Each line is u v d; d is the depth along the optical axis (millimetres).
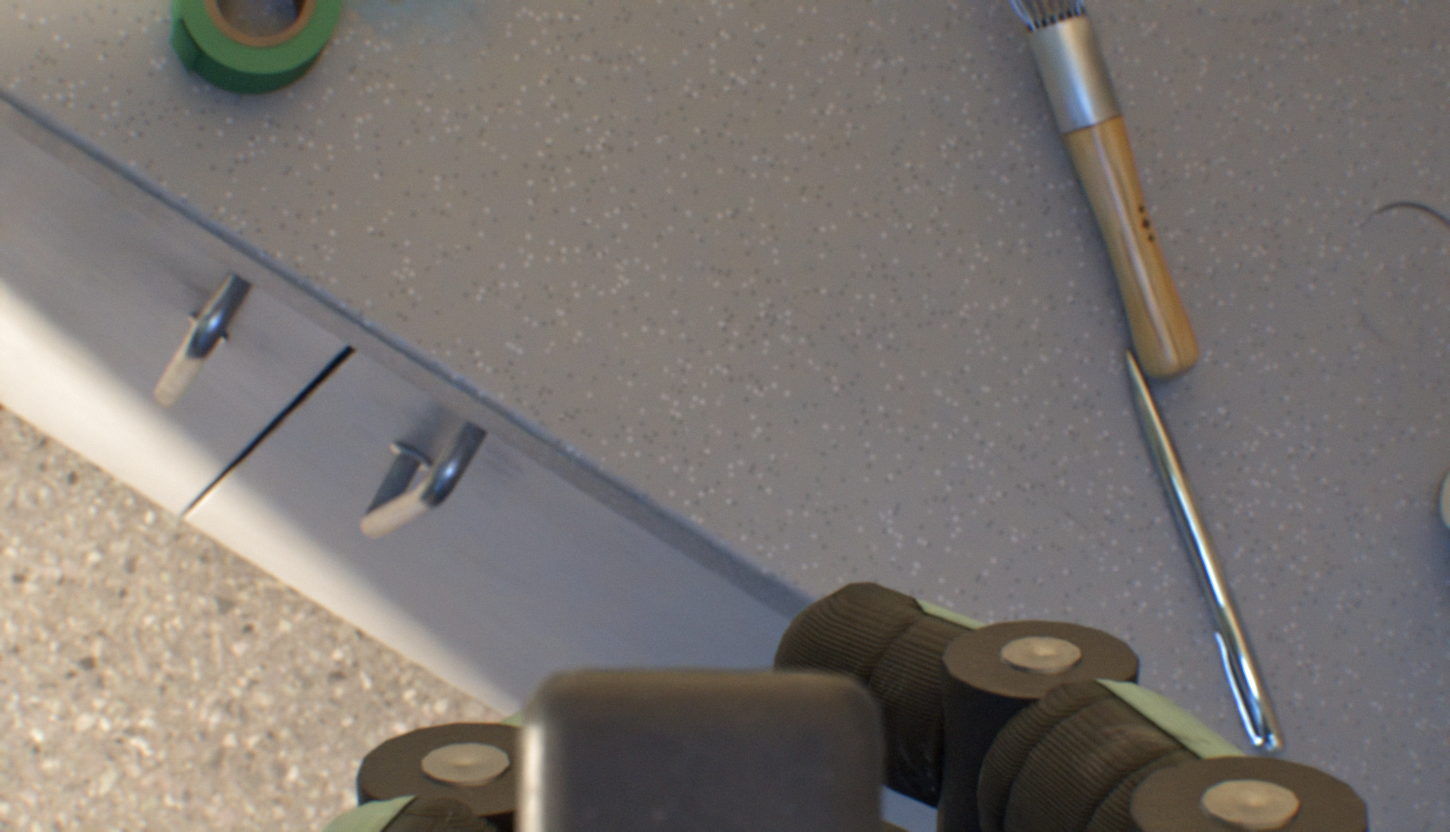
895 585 801
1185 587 831
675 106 799
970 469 813
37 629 1586
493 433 799
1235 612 826
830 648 292
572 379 778
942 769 282
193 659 1614
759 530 790
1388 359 865
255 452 1198
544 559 1073
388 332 764
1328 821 239
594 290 784
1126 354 830
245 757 1616
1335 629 846
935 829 1182
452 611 1315
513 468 950
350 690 1642
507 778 283
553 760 126
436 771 283
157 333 1066
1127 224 815
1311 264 860
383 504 962
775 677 128
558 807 126
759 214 803
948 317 818
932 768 281
